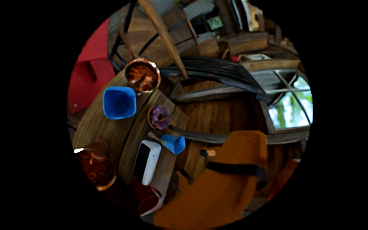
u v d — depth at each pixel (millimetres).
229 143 96
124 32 117
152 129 229
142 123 198
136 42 195
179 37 1226
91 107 67
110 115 77
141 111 199
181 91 1144
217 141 309
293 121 3465
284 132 125
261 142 52
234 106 504
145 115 211
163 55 395
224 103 576
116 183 53
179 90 1107
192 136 403
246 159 54
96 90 229
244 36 483
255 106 340
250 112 397
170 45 166
